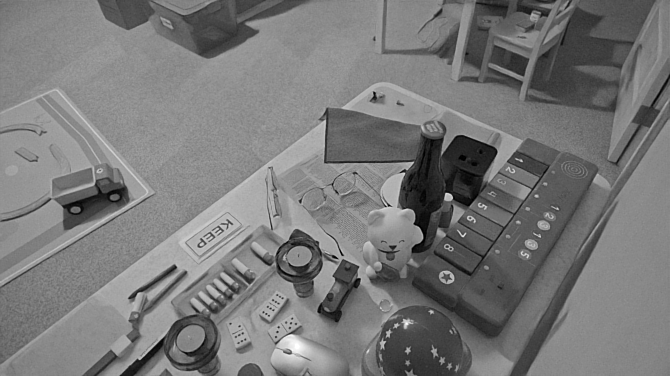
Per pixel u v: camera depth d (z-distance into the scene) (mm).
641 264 296
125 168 1962
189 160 1993
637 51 2100
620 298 298
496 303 619
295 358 600
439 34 2714
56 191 1745
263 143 2057
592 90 2266
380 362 538
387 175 865
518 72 2399
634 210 500
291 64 2527
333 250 747
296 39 2726
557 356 419
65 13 3122
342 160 896
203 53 2648
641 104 1656
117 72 2536
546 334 650
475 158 768
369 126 950
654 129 790
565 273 703
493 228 718
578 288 597
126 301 692
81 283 1563
